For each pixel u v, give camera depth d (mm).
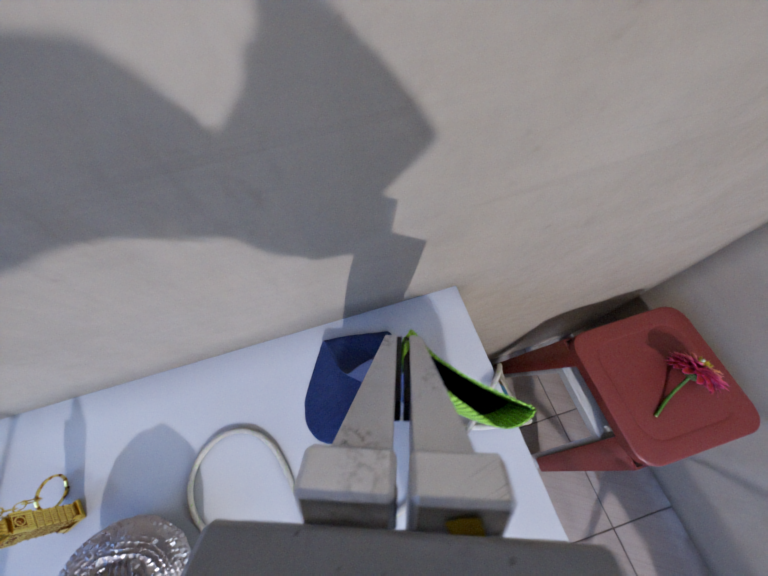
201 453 317
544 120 189
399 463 310
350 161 174
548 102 177
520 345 1066
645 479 994
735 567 813
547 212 291
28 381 288
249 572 50
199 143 140
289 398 341
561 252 394
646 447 586
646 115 211
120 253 184
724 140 270
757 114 249
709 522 850
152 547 247
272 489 306
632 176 278
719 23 164
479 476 65
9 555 293
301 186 179
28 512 267
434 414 85
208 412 339
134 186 149
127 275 202
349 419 83
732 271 636
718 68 192
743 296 630
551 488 996
